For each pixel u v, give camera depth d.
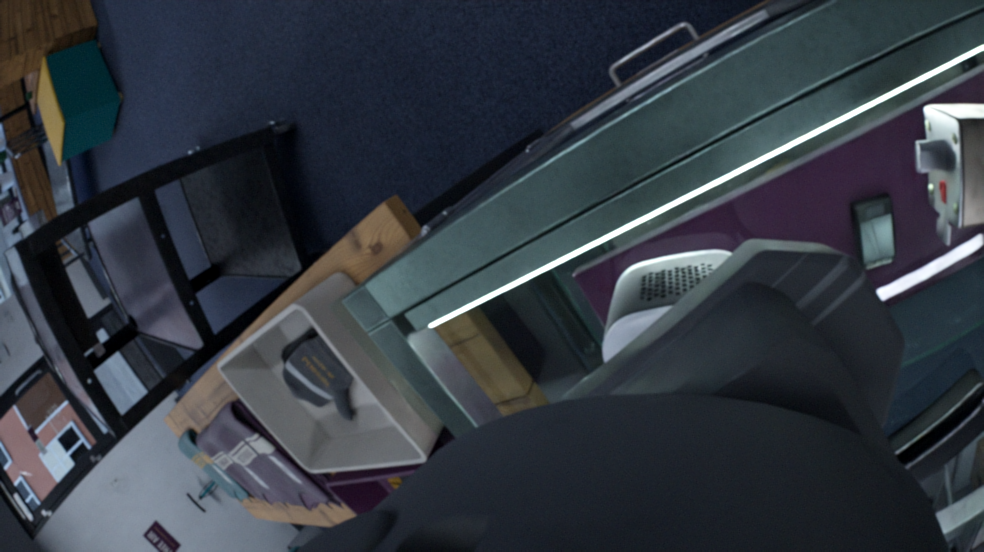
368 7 1.090
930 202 0.119
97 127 1.659
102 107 1.570
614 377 0.098
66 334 0.679
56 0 1.173
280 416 0.724
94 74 1.519
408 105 1.219
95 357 1.178
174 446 3.240
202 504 3.220
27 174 2.378
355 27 1.137
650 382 0.078
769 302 0.063
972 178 0.086
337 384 0.644
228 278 2.038
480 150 1.218
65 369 0.819
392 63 1.164
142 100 1.641
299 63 1.262
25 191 2.350
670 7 0.845
